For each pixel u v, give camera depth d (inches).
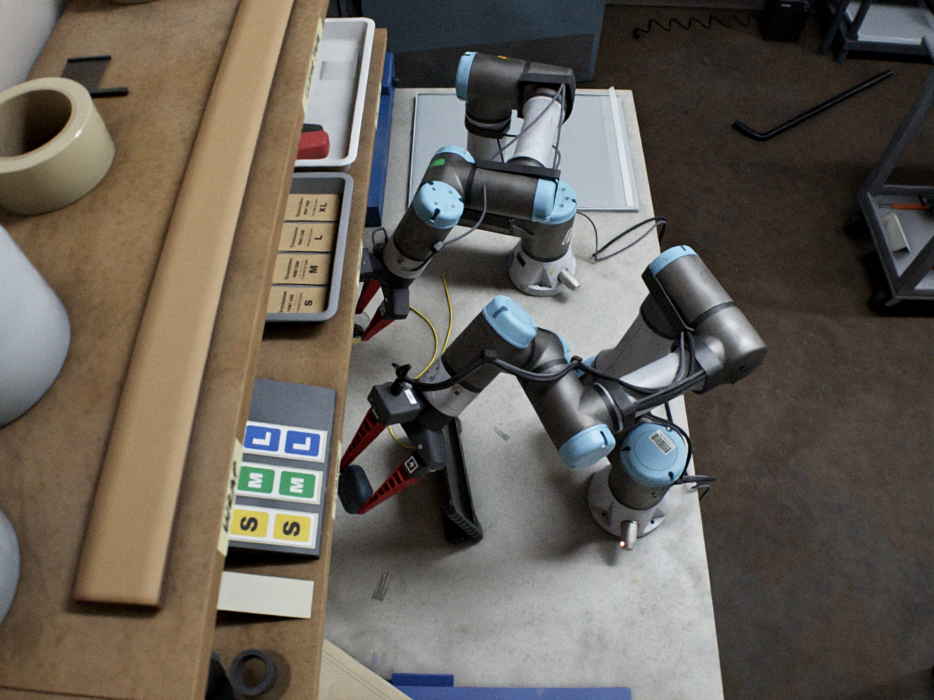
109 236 20.36
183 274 19.09
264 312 19.52
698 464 83.82
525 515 44.94
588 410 31.21
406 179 59.62
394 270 38.86
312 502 28.62
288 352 32.93
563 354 33.48
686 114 114.35
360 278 38.77
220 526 16.01
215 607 15.56
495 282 54.10
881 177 92.35
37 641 14.60
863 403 87.40
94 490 16.40
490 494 45.68
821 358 90.83
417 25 104.25
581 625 41.44
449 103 63.57
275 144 22.11
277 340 33.27
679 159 109.12
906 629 73.25
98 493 15.95
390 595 42.53
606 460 46.72
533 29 107.90
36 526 15.94
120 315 18.93
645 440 38.65
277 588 27.02
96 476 16.58
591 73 116.92
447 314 52.70
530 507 45.20
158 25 25.60
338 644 41.09
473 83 41.66
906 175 107.43
